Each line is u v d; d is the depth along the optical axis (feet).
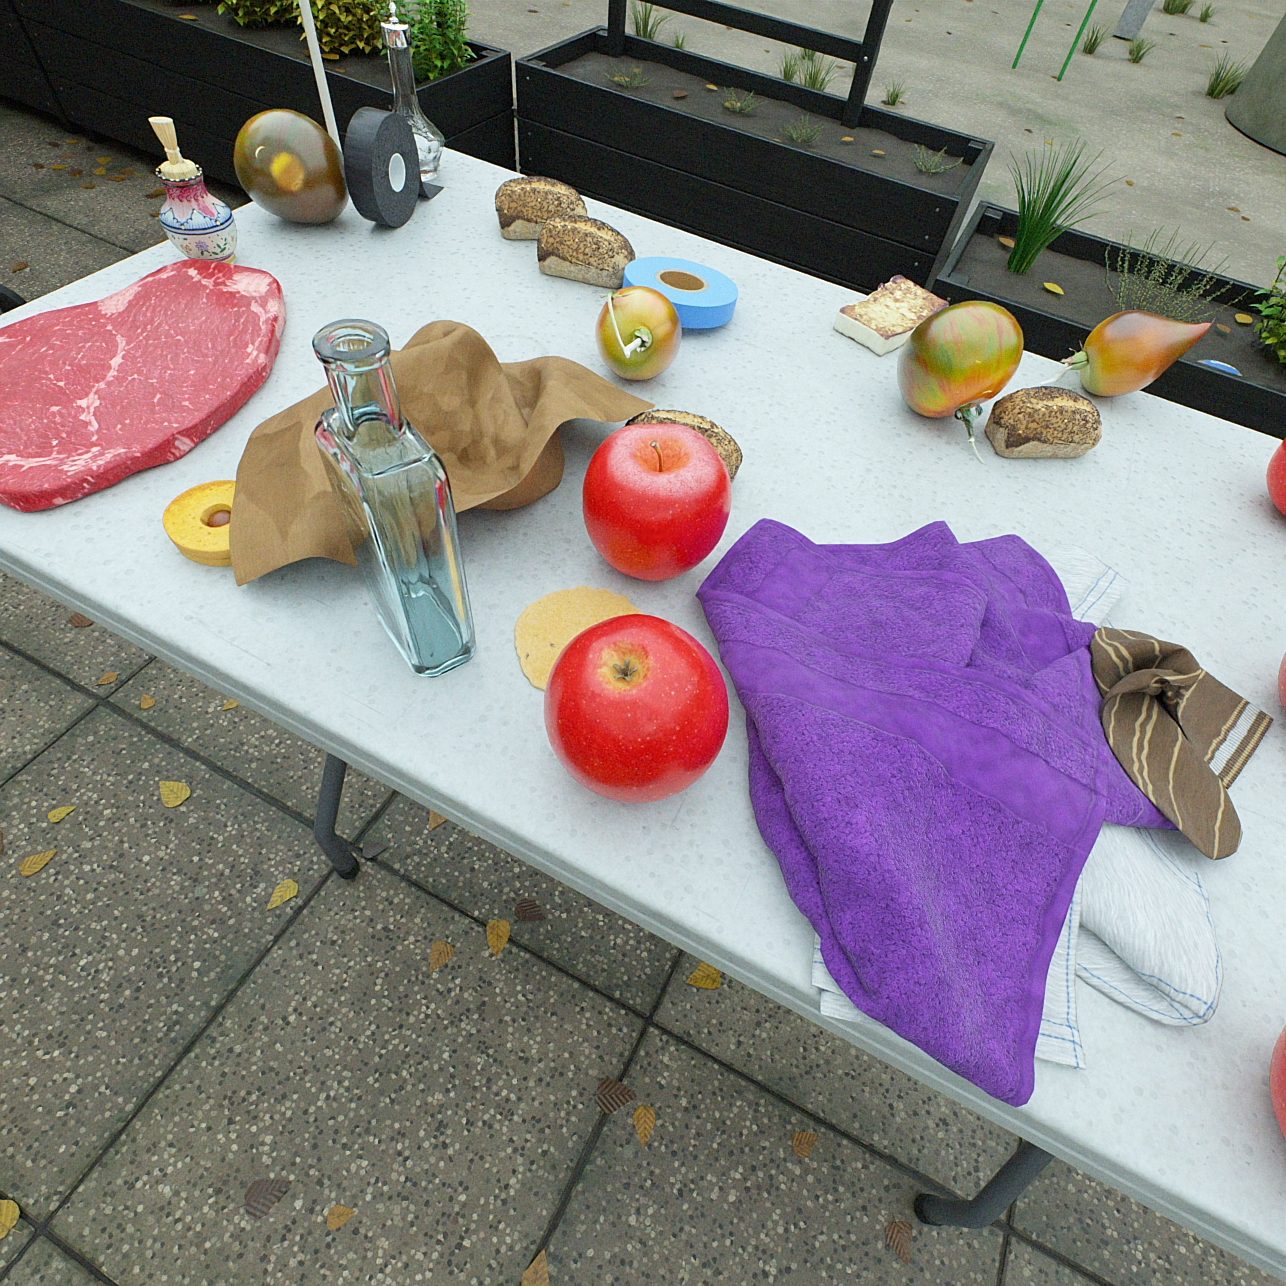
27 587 4.151
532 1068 3.026
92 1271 2.536
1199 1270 2.862
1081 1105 0.975
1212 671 1.464
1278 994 1.092
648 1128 2.941
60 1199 2.630
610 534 1.281
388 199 2.061
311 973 3.146
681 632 1.052
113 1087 2.836
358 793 3.646
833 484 1.682
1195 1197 0.929
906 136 6.403
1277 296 5.015
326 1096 2.893
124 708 3.779
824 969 1.011
